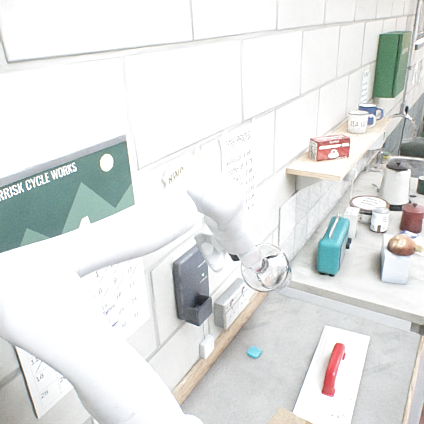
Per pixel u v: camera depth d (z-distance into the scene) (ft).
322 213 6.813
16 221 2.001
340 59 6.180
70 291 1.415
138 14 2.469
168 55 2.781
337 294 5.167
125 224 1.759
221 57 3.351
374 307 4.981
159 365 3.415
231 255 2.736
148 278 3.075
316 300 5.358
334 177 4.773
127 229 1.754
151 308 3.165
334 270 5.380
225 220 2.151
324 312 4.833
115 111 2.458
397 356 4.186
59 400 2.506
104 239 1.727
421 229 6.455
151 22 2.576
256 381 3.960
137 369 1.715
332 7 5.423
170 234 1.864
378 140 8.761
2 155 1.903
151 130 2.775
